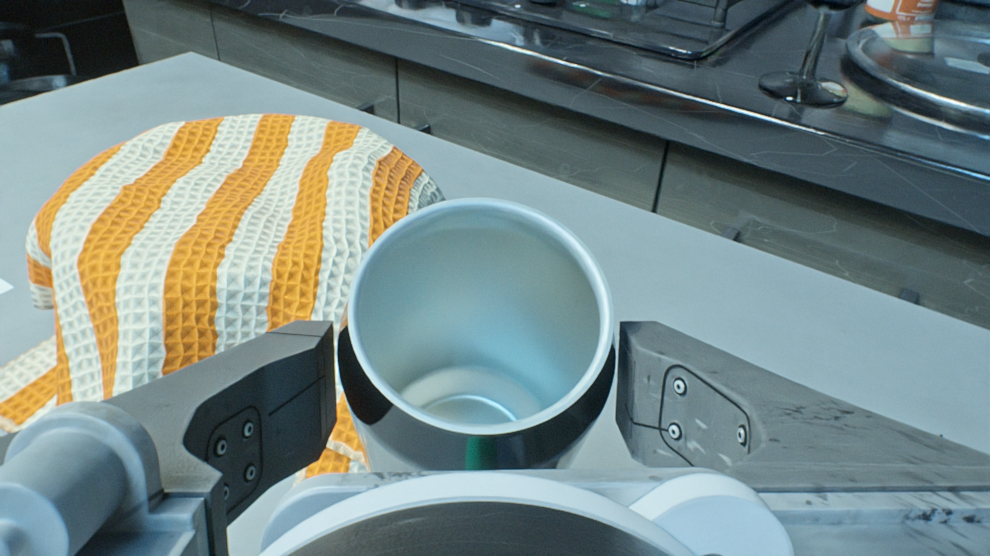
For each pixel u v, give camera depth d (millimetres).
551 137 653
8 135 590
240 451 128
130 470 83
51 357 377
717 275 474
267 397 135
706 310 442
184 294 304
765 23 683
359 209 345
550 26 641
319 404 149
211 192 366
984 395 392
